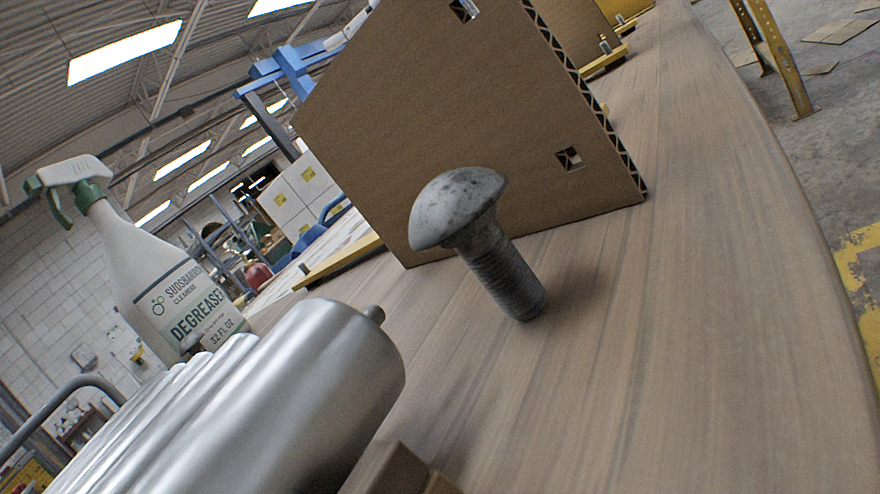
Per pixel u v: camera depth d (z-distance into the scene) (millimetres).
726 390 63
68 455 4698
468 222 102
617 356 89
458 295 173
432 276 213
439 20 134
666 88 219
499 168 163
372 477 69
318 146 223
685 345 78
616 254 122
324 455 78
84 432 4825
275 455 72
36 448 3279
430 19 136
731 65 185
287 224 4286
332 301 100
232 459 68
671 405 69
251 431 72
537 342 113
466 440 97
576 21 453
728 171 115
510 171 161
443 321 162
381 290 251
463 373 123
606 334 97
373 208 231
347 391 86
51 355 5039
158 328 369
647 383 77
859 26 1755
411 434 113
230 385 81
